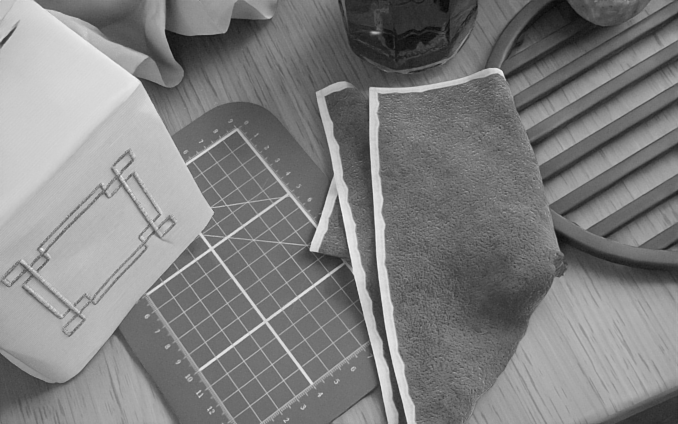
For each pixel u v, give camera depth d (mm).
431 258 462
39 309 416
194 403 460
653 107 488
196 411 458
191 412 458
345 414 452
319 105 514
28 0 397
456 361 449
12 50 390
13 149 371
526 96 499
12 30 399
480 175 473
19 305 403
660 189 470
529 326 461
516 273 449
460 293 460
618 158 492
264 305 476
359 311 470
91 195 396
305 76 532
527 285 447
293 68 535
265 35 546
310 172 504
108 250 434
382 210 478
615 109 503
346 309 471
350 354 461
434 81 522
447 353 452
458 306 460
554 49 513
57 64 385
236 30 550
